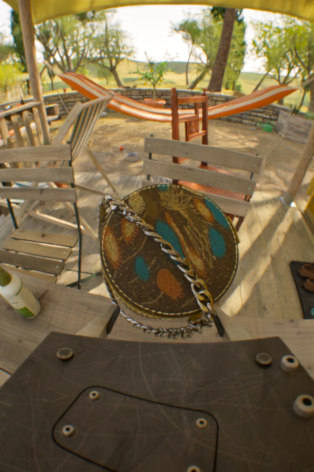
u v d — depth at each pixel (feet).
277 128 14.878
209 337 0.987
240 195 3.890
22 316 1.012
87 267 4.298
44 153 2.208
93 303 1.123
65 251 2.660
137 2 3.967
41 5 4.010
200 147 2.164
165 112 5.566
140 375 0.180
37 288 1.166
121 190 6.653
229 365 0.189
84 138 4.100
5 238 4.847
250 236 5.147
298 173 5.645
